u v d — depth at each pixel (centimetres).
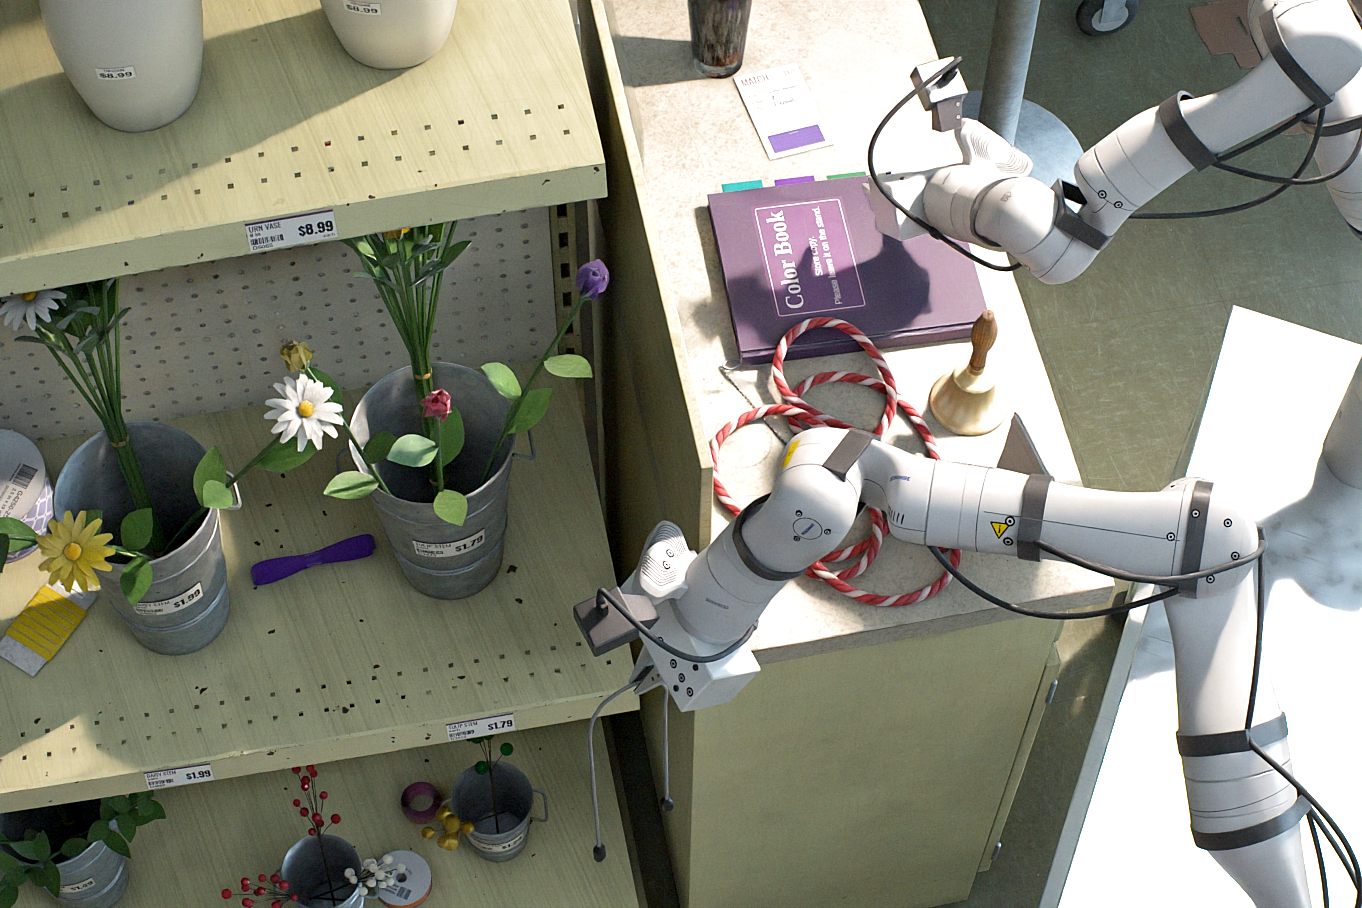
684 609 197.2
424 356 213.9
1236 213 362.8
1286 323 259.9
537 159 171.1
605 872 289.9
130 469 214.1
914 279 242.8
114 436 210.8
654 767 302.5
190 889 288.3
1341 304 353.7
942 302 241.3
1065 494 182.5
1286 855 183.5
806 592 225.9
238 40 177.5
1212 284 355.5
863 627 223.9
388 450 196.5
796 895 288.7
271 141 172.2
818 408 236.9
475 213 172.2
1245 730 181.4
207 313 227.1
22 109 174.2
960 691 244.3
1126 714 234.7
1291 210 363.2
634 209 212.9
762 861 276.0
